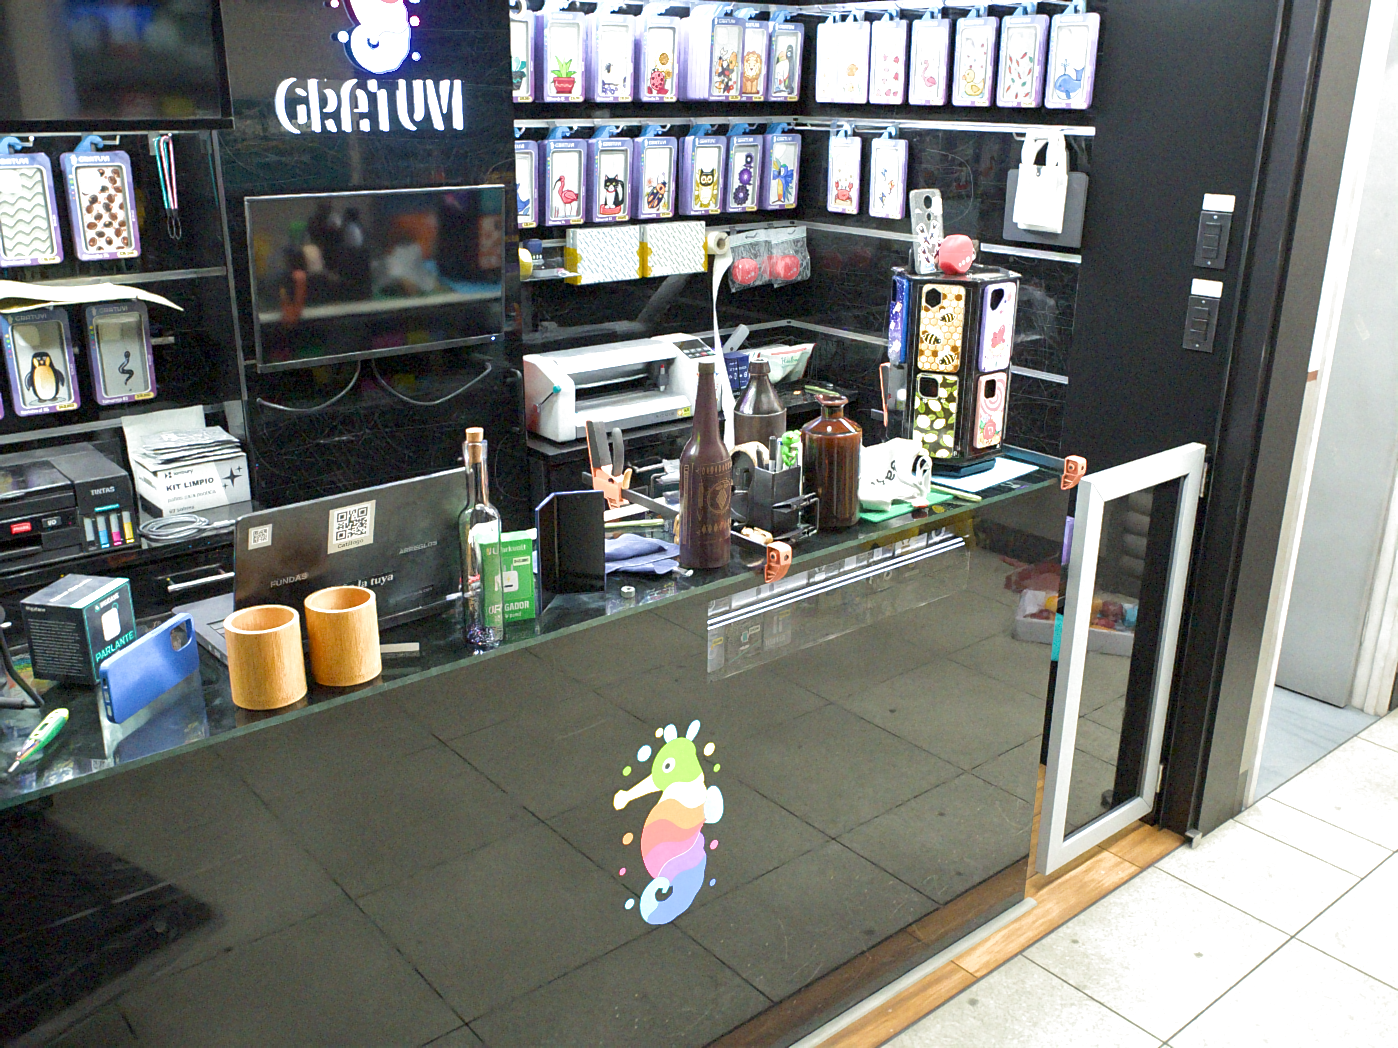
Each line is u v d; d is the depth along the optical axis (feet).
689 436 10.673
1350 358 11.309
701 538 6.346
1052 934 8.844
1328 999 8.240
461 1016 5.975
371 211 8.285
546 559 5.843
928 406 7.731
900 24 10.474
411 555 5.547
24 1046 4.634
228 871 4.983
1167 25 8.806
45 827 4.472
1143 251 9.301
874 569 7.146
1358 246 11.056
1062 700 8.764
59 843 4.519
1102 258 9.573
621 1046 6.770
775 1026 7.628
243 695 4.929
